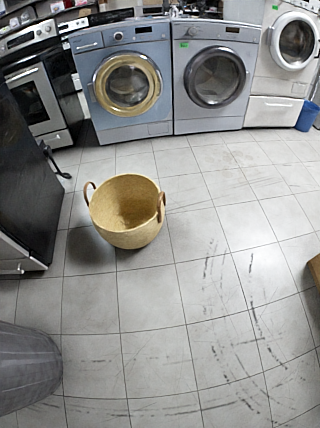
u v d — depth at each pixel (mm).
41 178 1048
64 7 2066
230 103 1434
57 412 576
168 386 673
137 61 1106
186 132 1689
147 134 1670
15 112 790
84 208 1299
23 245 808
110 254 1087
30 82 1139
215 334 799
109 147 1693
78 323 863
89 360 753
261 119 1639
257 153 1526
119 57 1063
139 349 784
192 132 1696
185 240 1108
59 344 795
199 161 1496
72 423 547
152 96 1337
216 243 1081
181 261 1036
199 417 568
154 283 975
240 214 1183
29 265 914
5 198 713
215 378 675
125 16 2187
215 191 1306
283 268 949
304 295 841
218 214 1195
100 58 1082
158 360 749
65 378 692
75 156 1663
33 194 947
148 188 1116
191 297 918
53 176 1207
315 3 682
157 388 670
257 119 1638
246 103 1483
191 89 1307
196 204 1253
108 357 763
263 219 1147
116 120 1508
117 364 743
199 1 1244
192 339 797
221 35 1008
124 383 688
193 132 1697
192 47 1084
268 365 671
